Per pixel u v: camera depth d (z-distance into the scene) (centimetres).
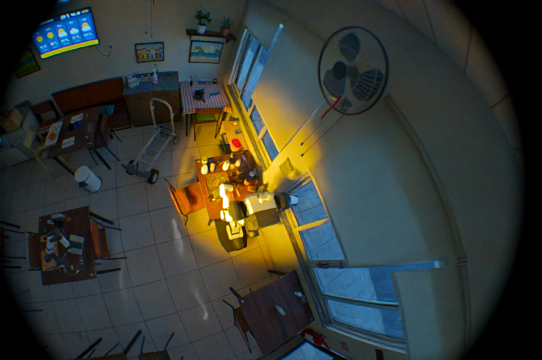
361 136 86.3
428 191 56.0
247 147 236.4
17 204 102.3
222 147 293.9
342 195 109.0
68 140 130.2
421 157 56.9
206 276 206.3
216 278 210.0
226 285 210.5
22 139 96.8
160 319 156.3
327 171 117.5
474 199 36.2
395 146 68.7
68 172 170.9
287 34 110.2
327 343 147.7
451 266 43.5
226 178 198.0
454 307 36.7
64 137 128.3
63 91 126.9
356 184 96.9
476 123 30.3
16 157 103.1
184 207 193.2
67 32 68.0
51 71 92.7
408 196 66.5
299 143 144.0
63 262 80.0
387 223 79.9
